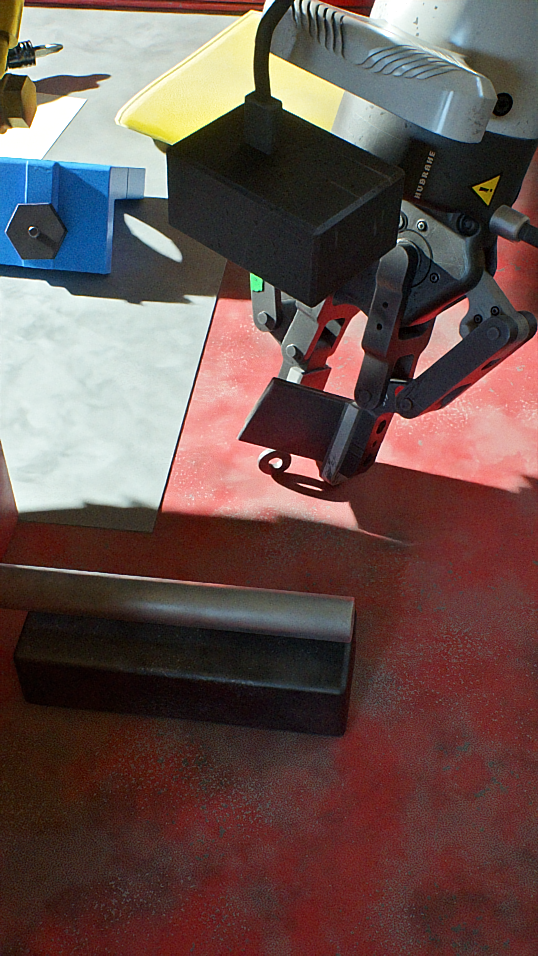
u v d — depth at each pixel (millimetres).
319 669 464
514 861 444
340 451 544
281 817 458
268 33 404
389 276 504
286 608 455
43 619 483
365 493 563
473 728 480
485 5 446
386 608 520
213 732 482
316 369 557
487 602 520
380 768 470
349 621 452
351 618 452
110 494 566
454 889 437
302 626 455
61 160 748
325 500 561
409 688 493
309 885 440
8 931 432
